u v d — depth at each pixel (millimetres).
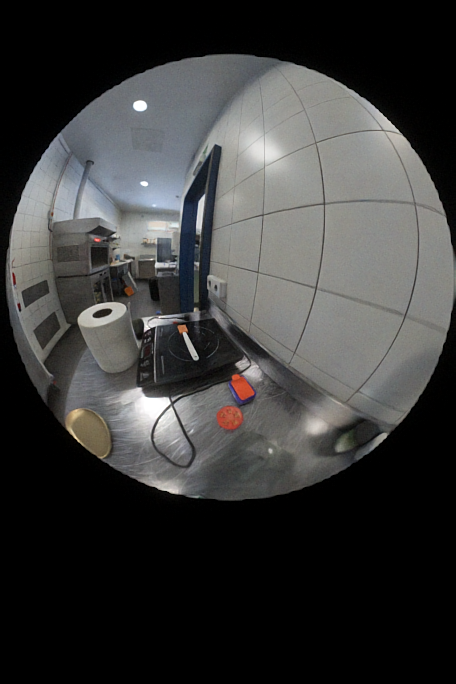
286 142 220
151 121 541
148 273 4092
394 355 68
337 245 186
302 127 157
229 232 540
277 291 331
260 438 127
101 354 200
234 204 492
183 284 1713
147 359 288
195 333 458
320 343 214
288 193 266
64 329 740
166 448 78
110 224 1346
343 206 159
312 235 231
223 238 592
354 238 154
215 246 677
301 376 229
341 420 92
